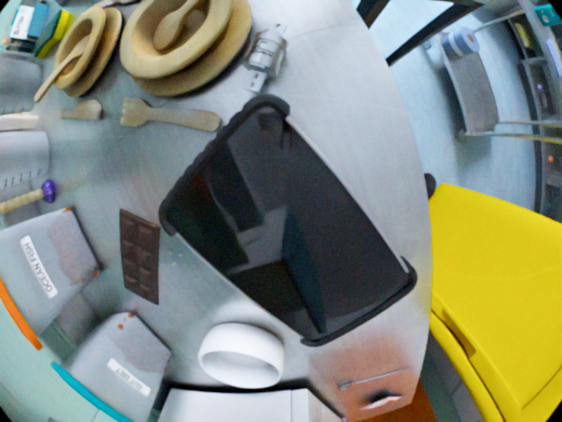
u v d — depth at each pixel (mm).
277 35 108
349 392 293
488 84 633
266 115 121
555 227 173
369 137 153
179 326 238
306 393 248
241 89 146
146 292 212
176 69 111
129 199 181
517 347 160
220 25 98
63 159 169
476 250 484
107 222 192
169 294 218
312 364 251
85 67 108
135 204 183
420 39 311
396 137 151
